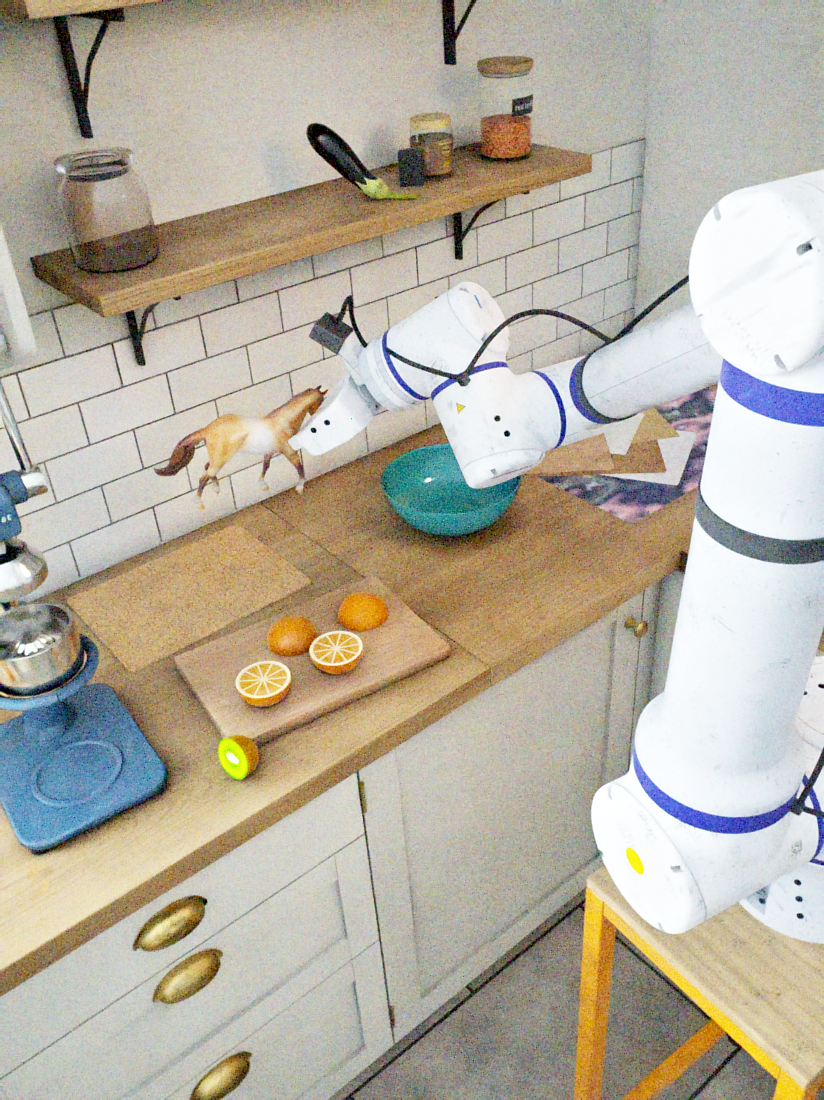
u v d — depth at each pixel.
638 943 1.180
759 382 0.672
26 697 1.120
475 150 1.758
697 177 2.034
